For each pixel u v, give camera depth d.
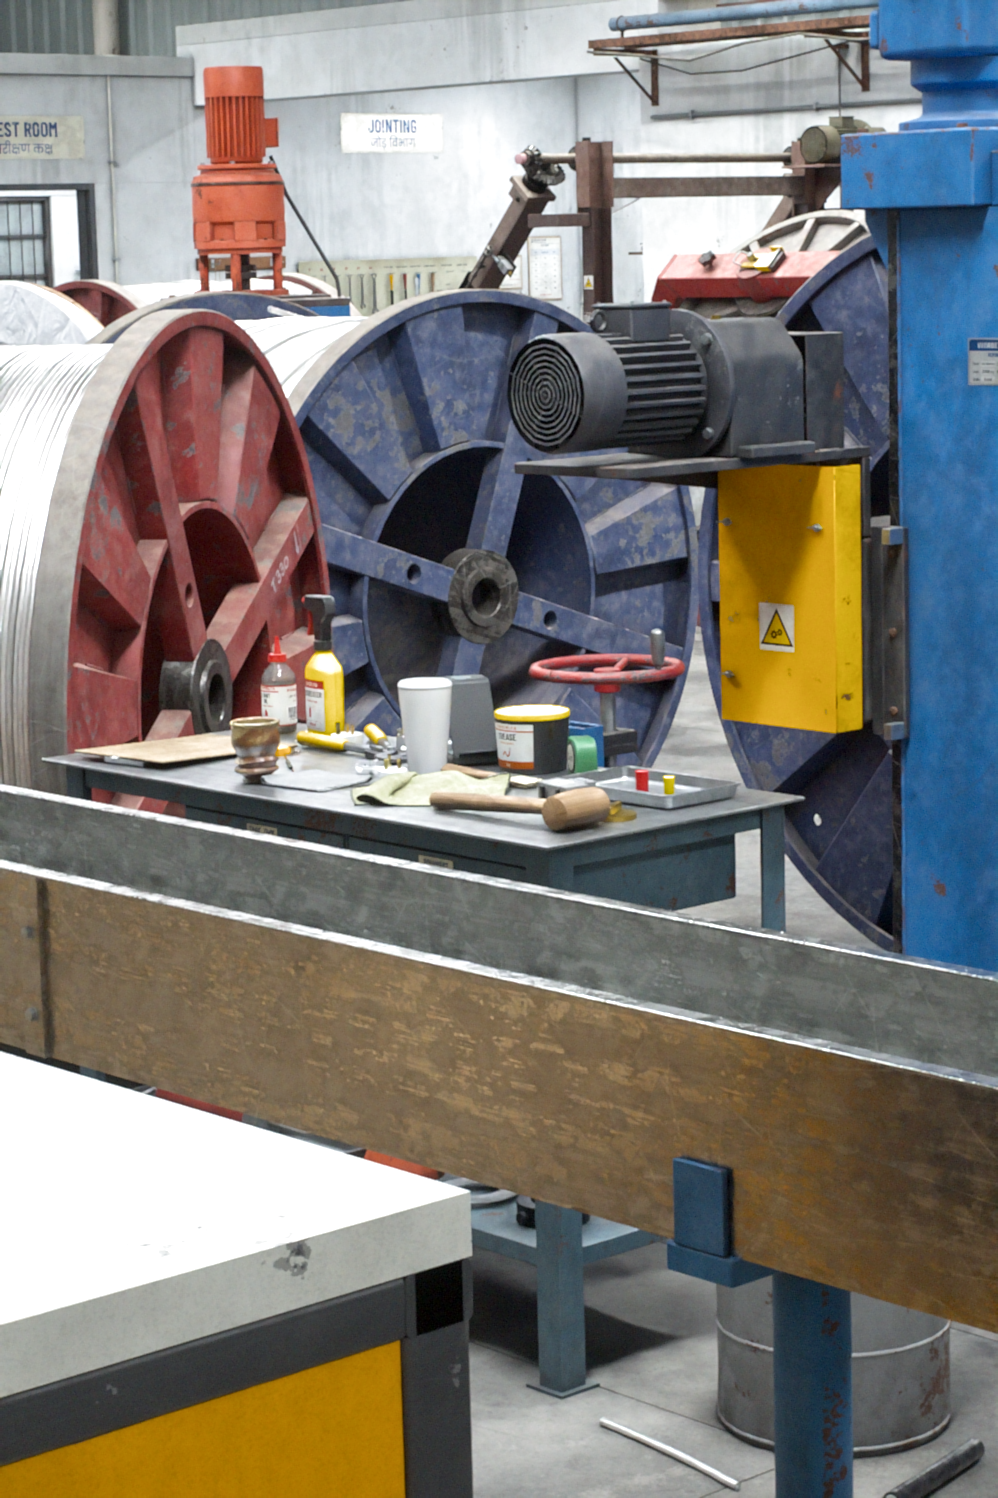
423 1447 1.462
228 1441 1.391
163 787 5.490
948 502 6.050
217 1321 1.376
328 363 8.125
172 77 20.602
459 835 4.933
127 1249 1.394
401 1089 3.077
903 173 5.969
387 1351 1.448
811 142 15.715
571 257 23.046
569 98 22.887
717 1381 4.956
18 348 6.683
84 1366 1.331
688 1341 5.139
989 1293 2.559
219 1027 3.282
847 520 6.100
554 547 8.882
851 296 6.775
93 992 3.444
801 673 6.185
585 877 4.906
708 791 5.053
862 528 6.170
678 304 14.740
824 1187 2.679
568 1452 4.683
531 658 8.931
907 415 6.098
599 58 17.967
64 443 6.253
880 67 16.485
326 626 5.804
